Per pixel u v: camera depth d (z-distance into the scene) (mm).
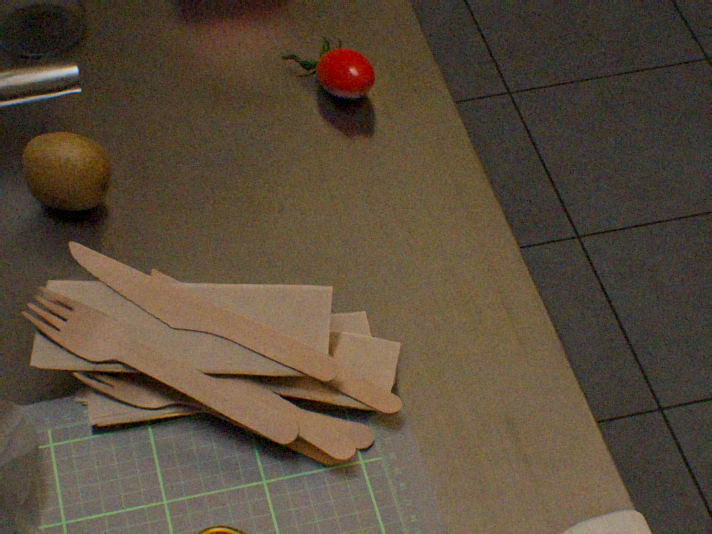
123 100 1086
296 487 872
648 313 2184
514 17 2605
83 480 877
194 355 892
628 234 2283
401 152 1050
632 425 2059
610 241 2274
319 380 900
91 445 892
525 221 2301
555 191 2344
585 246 2268
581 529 849
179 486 873
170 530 855
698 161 2380
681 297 2203
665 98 2473
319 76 1076
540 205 2322
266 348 889
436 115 1073
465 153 1049
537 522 860
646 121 2439
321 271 981
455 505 867
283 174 1037
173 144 1057
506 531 856
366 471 879
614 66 2523
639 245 2268
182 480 876
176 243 997
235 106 1081
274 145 1055
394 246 994
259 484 874
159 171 1040
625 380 2108
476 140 2414
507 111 2456
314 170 1040
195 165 1043
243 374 900
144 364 887
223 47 1122
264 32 1132
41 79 1021
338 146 1054
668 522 1962
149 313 903
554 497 870
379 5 1151
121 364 893
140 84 1096
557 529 857
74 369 895
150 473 879
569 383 922
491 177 2361
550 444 894
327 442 870
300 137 1060
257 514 861
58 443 893
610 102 2468
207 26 1137
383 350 921
